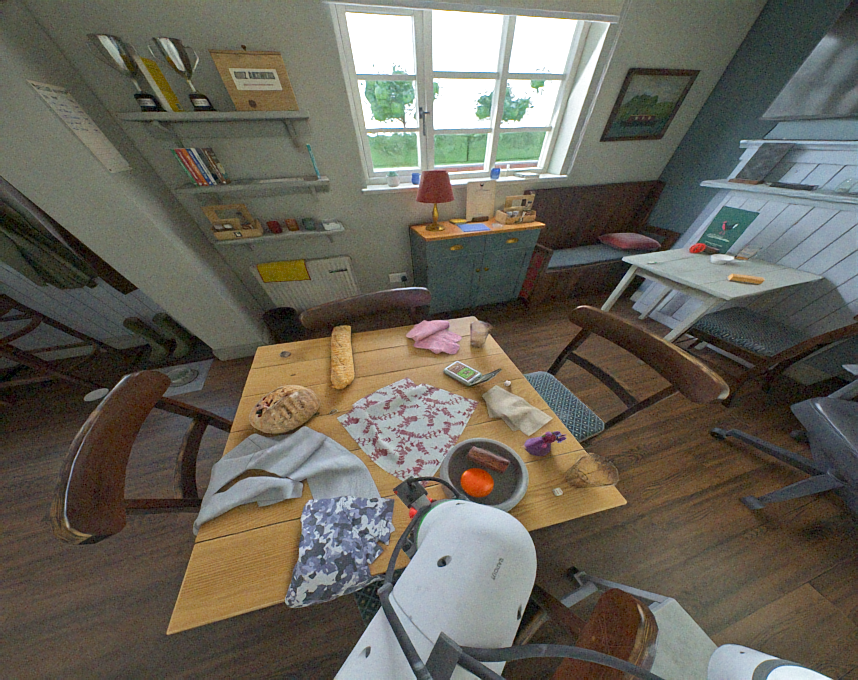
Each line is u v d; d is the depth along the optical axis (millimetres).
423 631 199
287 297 2050
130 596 949
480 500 558
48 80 909
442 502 360
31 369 1915
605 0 1298
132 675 809
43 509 1181
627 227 2531
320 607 916
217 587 470
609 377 976
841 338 1125
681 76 1660
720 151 1851
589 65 1533
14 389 1762
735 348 1386
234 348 1887
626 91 1628
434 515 312
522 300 2442
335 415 753
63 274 1500
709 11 1455
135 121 1150
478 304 2448
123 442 640
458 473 603
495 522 251
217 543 521
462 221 1884
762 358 1310
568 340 2043
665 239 2275
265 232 1636
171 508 629
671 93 1723
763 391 1613
